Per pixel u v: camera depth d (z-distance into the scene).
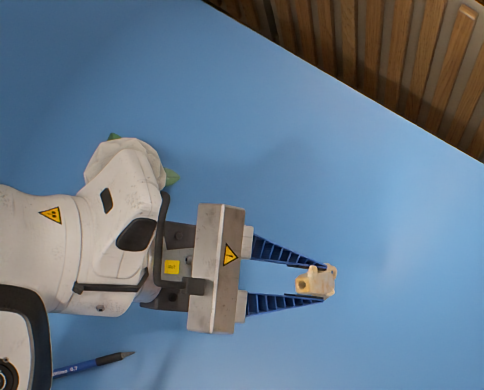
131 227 0.553
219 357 1.000
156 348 1.001
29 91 1.025
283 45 1.643
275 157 1.019
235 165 1.018
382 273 1.009
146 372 0.999
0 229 0.526
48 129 1.021
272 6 1.478
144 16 1.032
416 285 1.008
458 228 1.013
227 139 1.021
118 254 0.566
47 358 0.553
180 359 1.000
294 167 1.018
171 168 1.018
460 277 1.009
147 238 0.567
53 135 1.021
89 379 0.998
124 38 1.030
